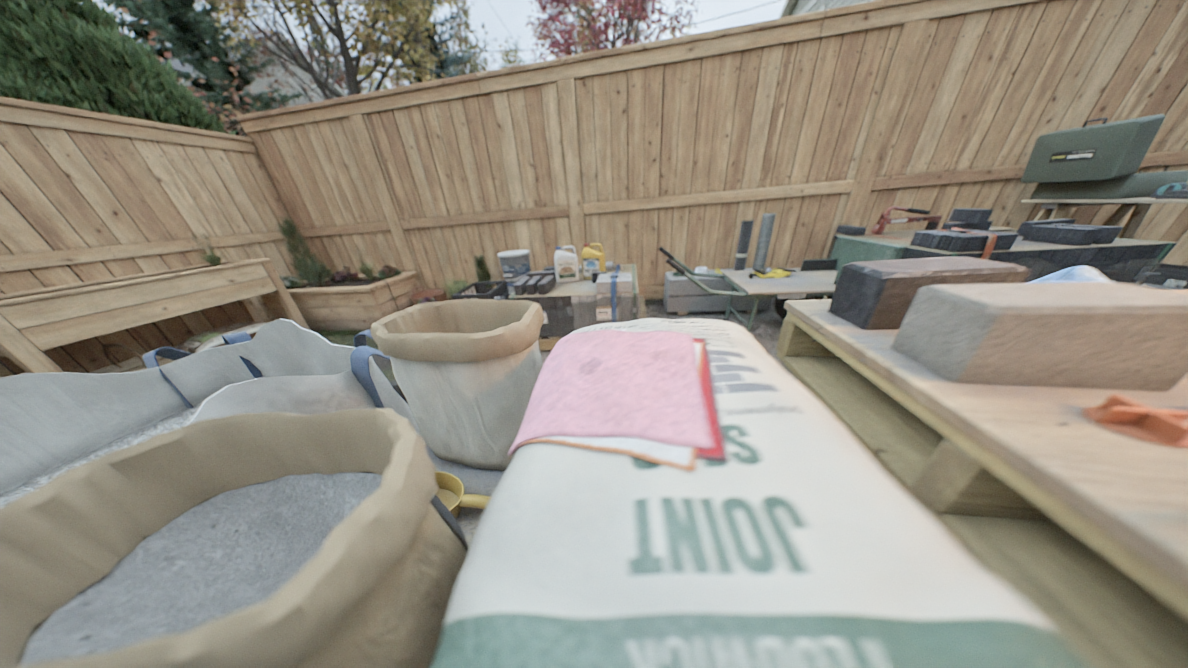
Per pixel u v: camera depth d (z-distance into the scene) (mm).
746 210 2469
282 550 331
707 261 2711
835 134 2153
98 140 2001
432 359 502
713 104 2175
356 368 672
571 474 252
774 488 215
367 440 317
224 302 2190
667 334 450
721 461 241
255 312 2740
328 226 3115
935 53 1891
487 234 2900
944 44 1867
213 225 2554
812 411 299
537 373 595
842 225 2381
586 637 159
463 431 593
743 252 2367
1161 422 256
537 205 2700
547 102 2319
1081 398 310
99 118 1990
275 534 335
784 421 273
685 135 2289
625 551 189
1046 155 1906
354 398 664
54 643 227
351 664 208
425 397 572
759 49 2003
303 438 317
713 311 2640
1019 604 160
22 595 227
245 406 493
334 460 338
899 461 395
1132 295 305
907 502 209
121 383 725
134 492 284
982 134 2037
